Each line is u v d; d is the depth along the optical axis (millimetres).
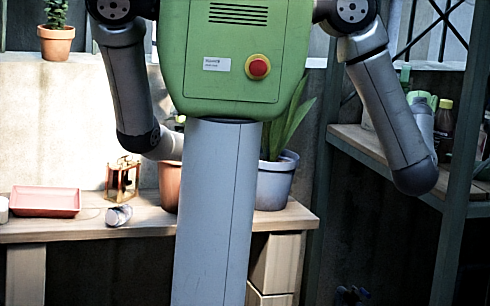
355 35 1910
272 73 1845
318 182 2972
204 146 1872
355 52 1904
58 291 2838
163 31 1808
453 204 2322
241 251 1946
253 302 2787
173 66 1822
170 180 2612
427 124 2203
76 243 2817
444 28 3204
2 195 2661
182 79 1830
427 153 1967
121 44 1899
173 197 2626
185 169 1917
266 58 1834
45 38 2646
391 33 4784
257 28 1819
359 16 1896
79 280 2852
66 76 2671
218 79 1837
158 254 2920
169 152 2195
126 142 2087
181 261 1956
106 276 2879
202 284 1939
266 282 2728
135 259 2898
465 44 3023
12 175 2693
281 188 2718
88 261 2846
